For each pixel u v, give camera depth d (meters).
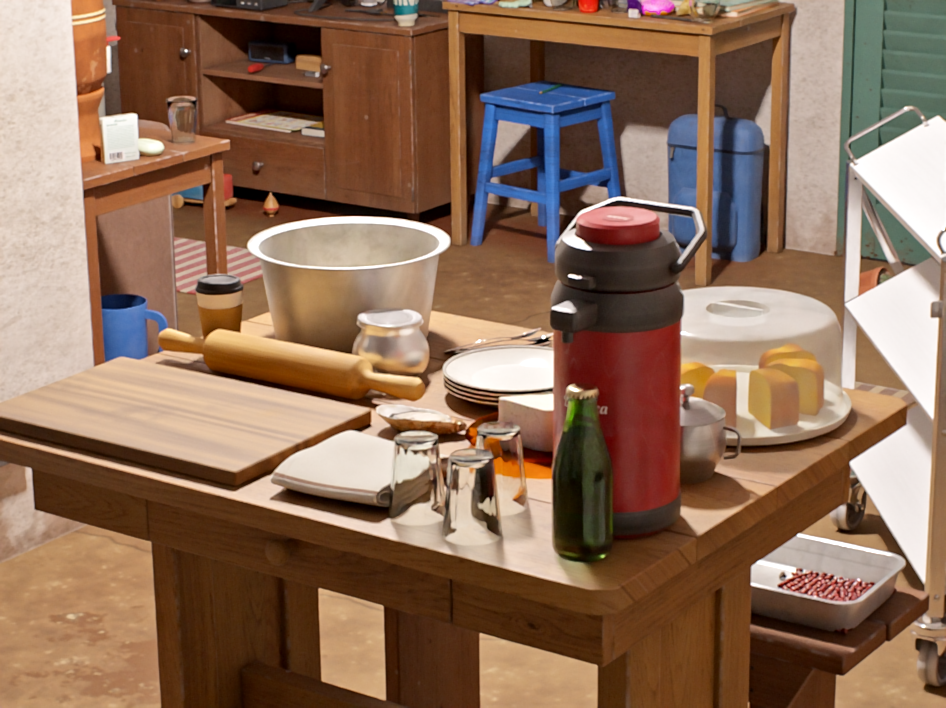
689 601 2.638
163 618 3.100
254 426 2.828
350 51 6.916
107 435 2.803
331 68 6.977
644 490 2.500
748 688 2.942
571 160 7.098
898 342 4.149
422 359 3.035
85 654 4.105
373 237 3.326
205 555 2.803
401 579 2.629
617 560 2.458
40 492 2.951
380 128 6.925
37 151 4.417
